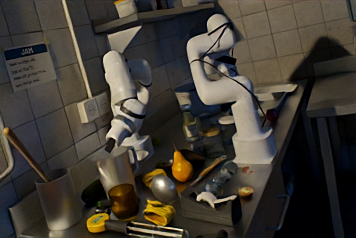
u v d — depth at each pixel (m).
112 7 1.710
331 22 1.943
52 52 1.323
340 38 1.934
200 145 1.364
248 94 1.107
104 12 1.647
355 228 1.573
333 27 1.943
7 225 1.049
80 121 1.385
